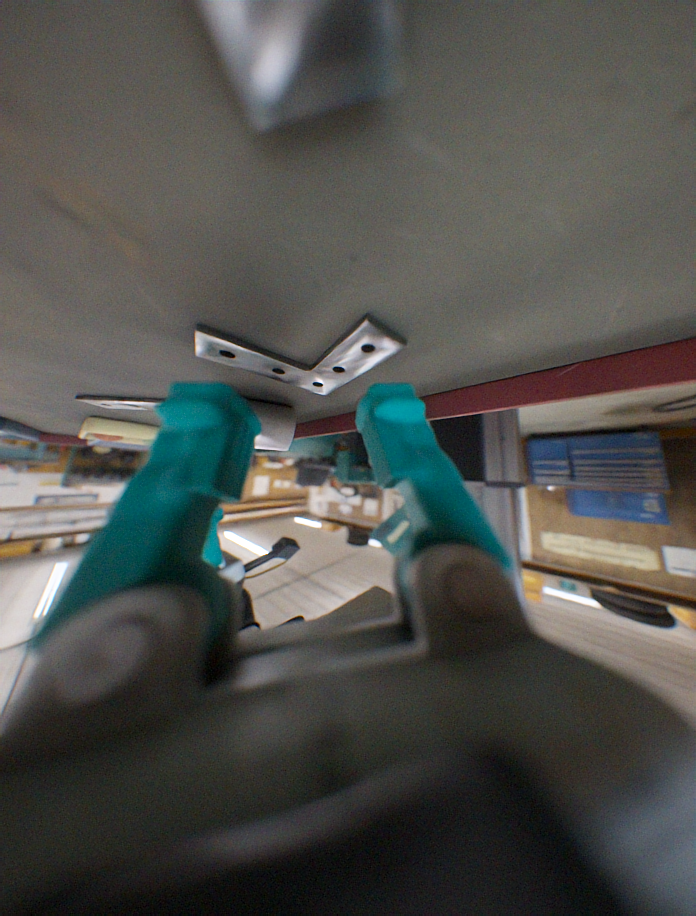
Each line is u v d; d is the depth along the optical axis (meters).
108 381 0.118
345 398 0.132
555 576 2.556
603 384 0.080
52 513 4.606
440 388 0.113
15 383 0.126
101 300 0.061
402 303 0.059
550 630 2.826
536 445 2.659
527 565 2.863
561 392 0.087
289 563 4.653
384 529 1.336
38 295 0.060
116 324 0.071
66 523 4.704
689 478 2.202
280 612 3.006
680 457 2.260
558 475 2.482
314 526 7.973
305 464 2.045
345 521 4.989
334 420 0.174
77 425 0.249
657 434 2.100
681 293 0.053
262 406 0.130
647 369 0.074
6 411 0.194
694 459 2.204
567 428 2.467
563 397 0.087
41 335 0.079
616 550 2.411
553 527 2.771
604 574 2.437
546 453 2.585
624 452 2.200
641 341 0.071
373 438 0.058
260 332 0.073
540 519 2.865
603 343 0.072
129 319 0.068
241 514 7.450
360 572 4.335
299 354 0.085
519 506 3.036
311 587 3.674
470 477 0.414
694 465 2.197
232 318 0.066
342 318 0.065
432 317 0.063
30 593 3.251
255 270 0.050
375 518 4.493
